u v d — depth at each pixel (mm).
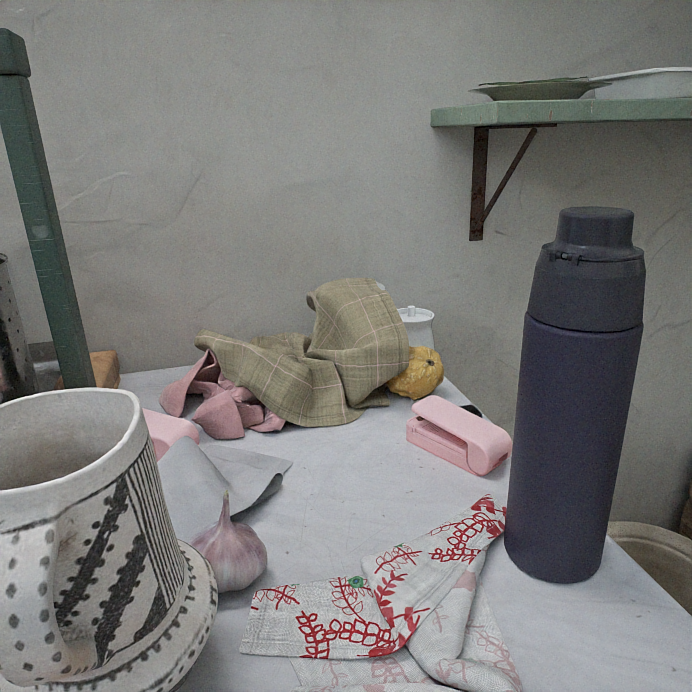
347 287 683
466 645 332
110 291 730
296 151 727
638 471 1116
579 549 364
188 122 682
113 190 688
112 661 253
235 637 347
